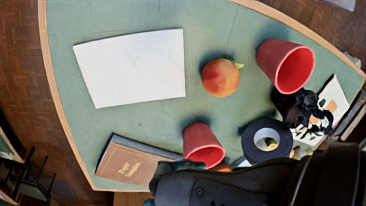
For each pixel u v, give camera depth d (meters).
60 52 0.240
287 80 0.308
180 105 0.376
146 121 0.387
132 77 0.299
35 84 0.931
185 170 0.086
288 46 0.238
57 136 1.290
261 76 0.368
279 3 0.928
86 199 2.283
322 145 2.000
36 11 0.641
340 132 1.590
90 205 2.488
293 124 0.365
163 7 0.239
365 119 1.318
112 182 0.551
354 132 1.475
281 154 0.359
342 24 1.081
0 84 0.807
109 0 0.212
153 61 0.288
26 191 1.126
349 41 1.231
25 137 1.206
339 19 1.043
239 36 0.295
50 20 0.199
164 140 0.443
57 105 0.305
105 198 2.313
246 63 0.338
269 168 0.060
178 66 0.304
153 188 0.090
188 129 0.408
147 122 0.390
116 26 0.242
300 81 0.287
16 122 1.070
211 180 0.070
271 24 0.287
